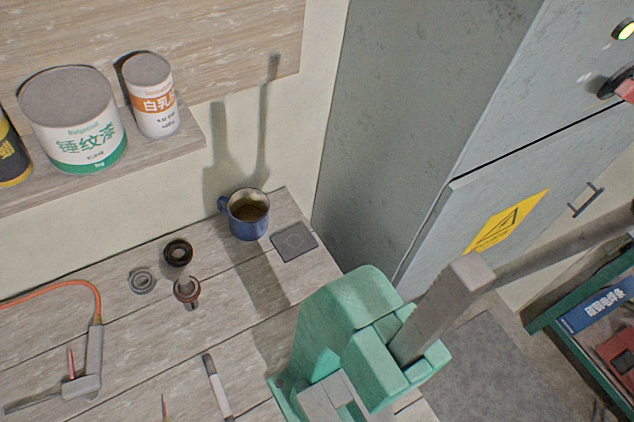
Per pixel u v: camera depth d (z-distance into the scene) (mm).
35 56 577
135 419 847
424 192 835
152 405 862
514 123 731
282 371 899
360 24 815
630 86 698
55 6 545
